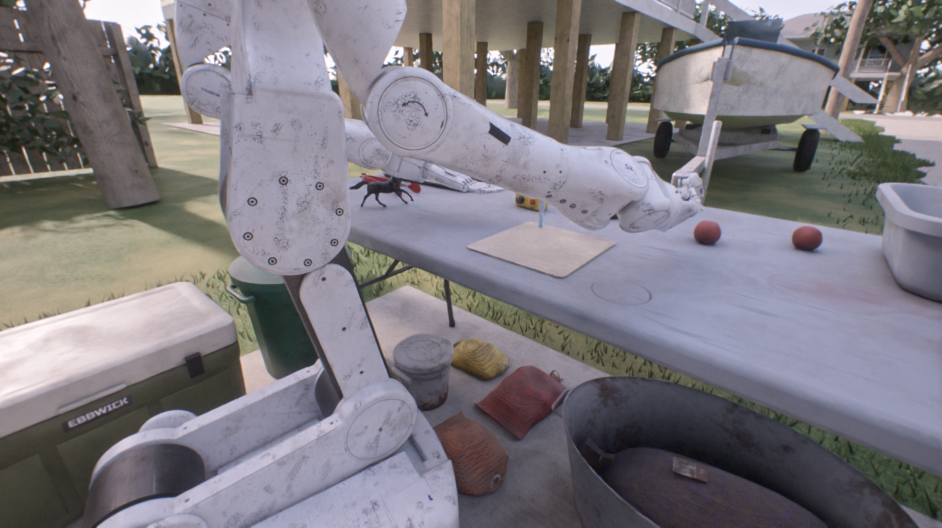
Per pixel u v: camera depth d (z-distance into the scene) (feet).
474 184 3.028
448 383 4.715
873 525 2.750
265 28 1.655
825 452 3.058
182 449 2.293
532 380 4.706
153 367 3.421
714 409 3.592
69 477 3.195
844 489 2.940
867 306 1.965
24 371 3.124
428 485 2.347
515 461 3.976
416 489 2.322
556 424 4.429
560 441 4.214
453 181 2.915
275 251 1.799
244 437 2.558
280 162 1.701
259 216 1.719
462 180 2.937
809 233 2.608
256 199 1.692
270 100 1.612
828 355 1.587
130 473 2.056
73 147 16.162
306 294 2.053
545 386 4.616
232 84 1.985
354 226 2.994
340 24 1.196
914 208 2.602
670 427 3.800
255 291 4.359
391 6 1.219
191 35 2.189
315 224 1.862
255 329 4.874
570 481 3.782
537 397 4.476
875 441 1.312
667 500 2.917
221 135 1.983
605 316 1.849
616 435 3.912
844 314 1.889
